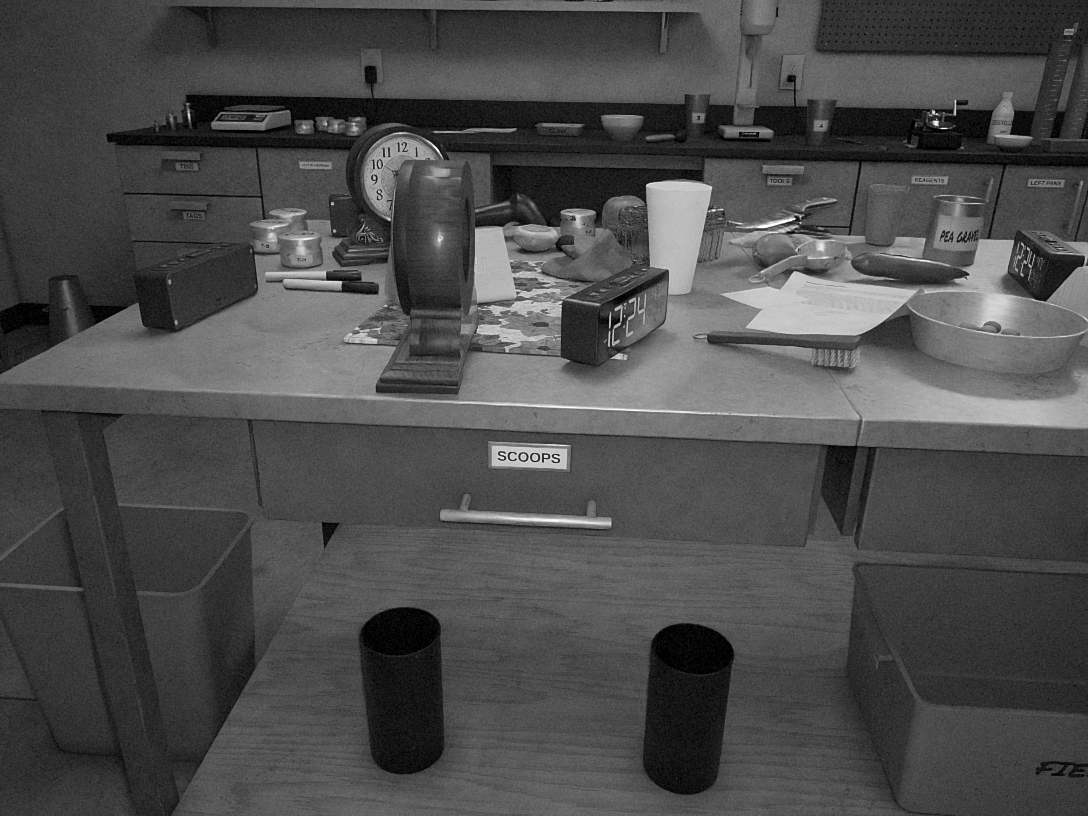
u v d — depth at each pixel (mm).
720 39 3165
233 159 2856
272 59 3313
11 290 3736
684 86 3238
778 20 3125
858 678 1330
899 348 967
